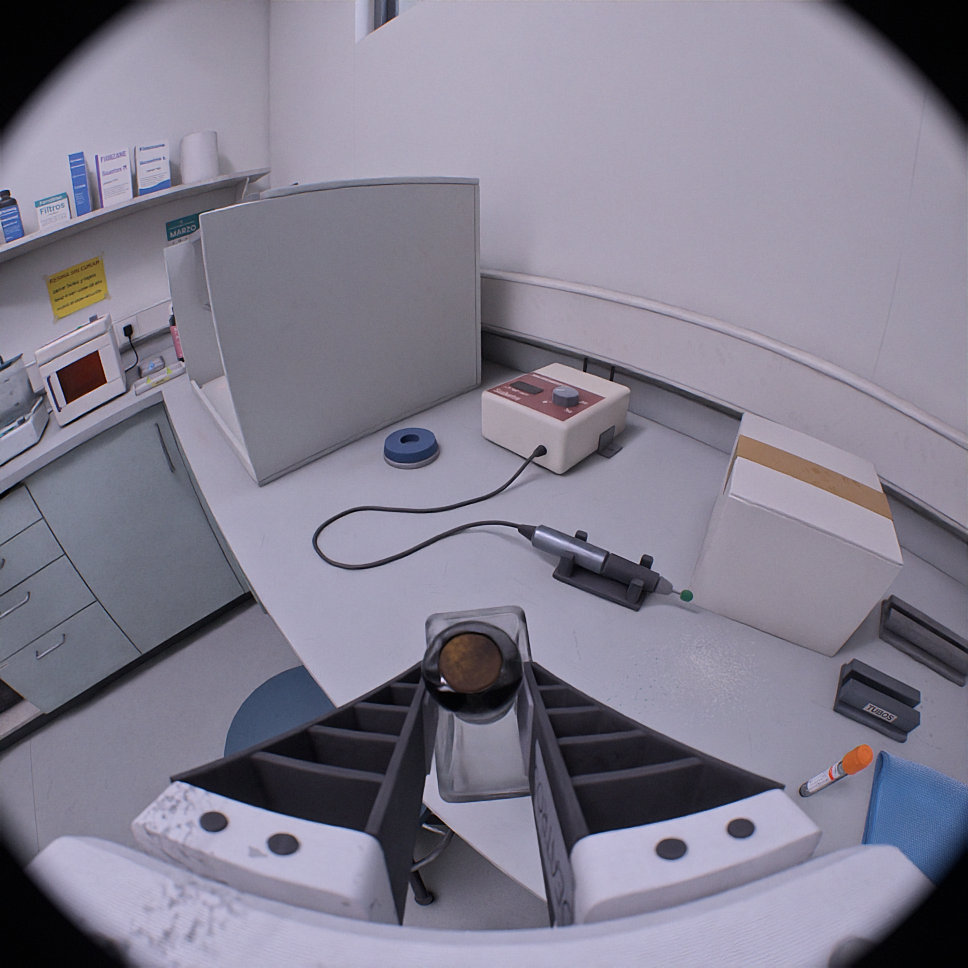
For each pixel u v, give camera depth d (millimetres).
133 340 1106
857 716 229
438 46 528
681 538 442
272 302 427
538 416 514
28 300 721
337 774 56
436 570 412
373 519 472
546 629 355
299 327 469
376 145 793
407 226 506
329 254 449
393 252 512
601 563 374
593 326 623
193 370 807
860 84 193
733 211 417
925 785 150
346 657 328
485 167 648
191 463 575
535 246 674
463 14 449
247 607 1420
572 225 604
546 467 541
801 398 434
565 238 626
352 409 584
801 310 417
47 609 737
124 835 605
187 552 1120
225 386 811
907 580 349
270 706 532
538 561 421
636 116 422
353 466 559
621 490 514
